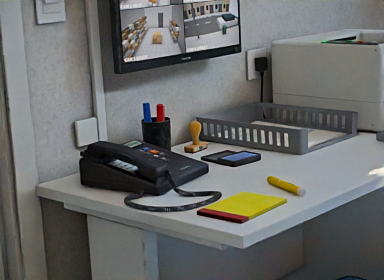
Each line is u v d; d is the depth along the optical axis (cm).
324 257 226.3
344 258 221.6
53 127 182.2
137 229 163.9
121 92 196.0
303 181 170.2
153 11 190.9
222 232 141.7
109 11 190.4
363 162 183.1
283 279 238.4
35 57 176.5
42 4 175.2
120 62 185.2
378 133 203.1
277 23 238.0
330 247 224.2
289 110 223.3
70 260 190.2
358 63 210.2
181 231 149.0
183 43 199.5
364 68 209.2
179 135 212.7
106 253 172.6
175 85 209.5
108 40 191.2
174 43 197.2
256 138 209.7
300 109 220.7
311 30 251.0
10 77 171.0
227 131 219.0
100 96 189.2
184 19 198.8
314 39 230.1
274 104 226.6
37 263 181.7
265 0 232.7
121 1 183.2
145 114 194.3
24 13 173.2
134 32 187.2
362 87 210.7
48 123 181.0
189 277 196.2
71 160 187.0
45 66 178.7
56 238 186.4
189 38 200.9
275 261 221.6
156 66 193.7
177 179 169.0
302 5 246.1
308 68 222.0
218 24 208.2
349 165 181.2
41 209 182.3
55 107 182.0
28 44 174.8
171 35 196.1
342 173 174.8
